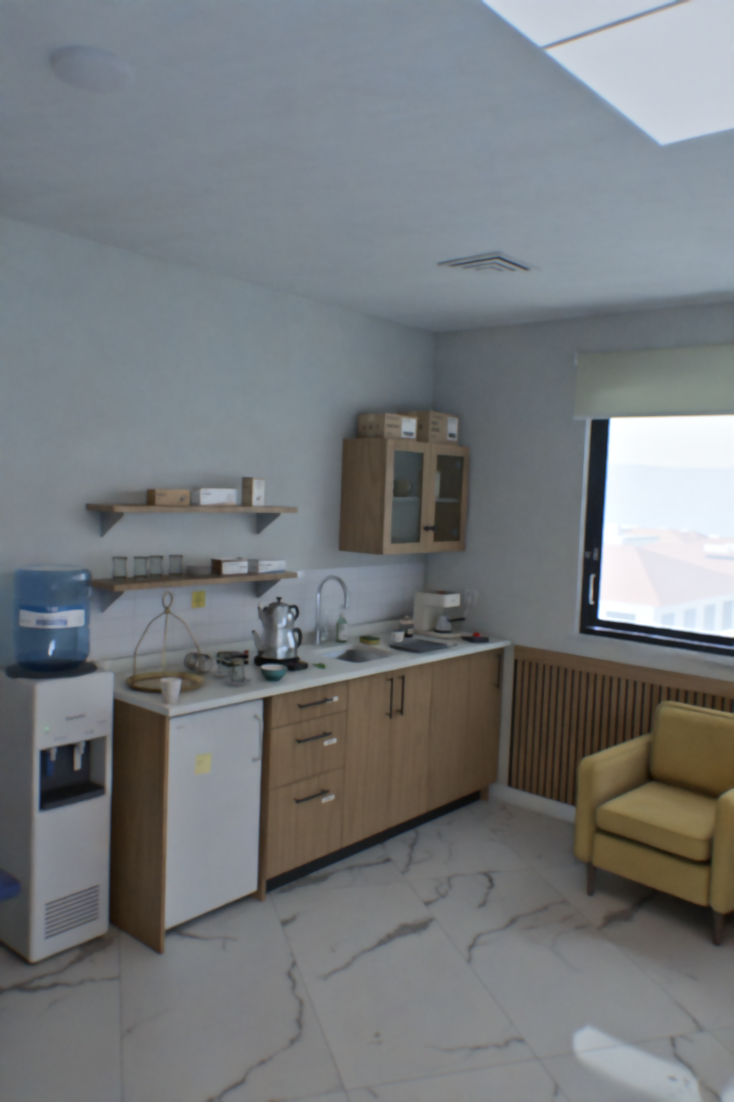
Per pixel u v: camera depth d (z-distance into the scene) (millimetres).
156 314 3590
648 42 1661
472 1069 2562
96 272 3371
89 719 3086
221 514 3928
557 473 4531
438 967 3101
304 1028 2724
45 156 2478
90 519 3432
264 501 3915
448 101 2025
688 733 3798
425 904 3567
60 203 2902
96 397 3411
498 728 4769
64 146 2397
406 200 2735
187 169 2537
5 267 3101
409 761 4177
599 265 3417
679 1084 2532
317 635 4326
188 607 3817
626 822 3488
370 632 4729
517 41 1744
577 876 3884
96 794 3117
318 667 3804
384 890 3676
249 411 4006
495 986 2996
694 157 2300
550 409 4548
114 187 2720
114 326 3448
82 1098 2380
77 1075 2470
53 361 3265
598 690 4399
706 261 3300
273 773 3495
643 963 3181
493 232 3037
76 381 3342
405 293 4044
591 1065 2601
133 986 2912
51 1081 2441
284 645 3755
